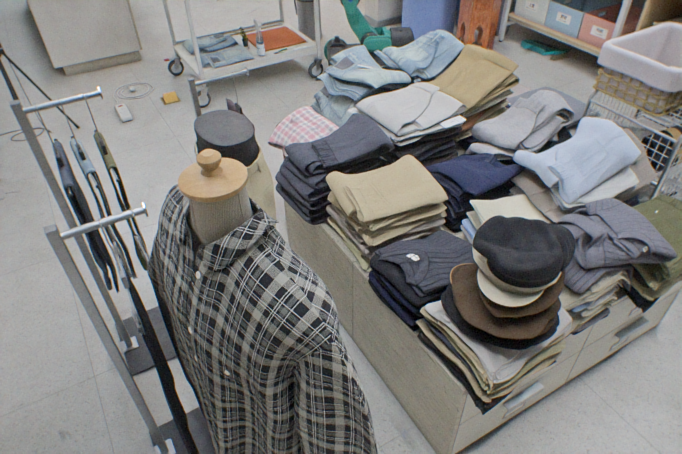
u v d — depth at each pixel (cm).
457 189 182.9
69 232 111.7
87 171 148.8
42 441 180.7
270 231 79.0
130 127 344.2
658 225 167.0
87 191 291.0
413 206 171.0
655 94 183.6
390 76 222.0
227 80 395.6
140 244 137.4
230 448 99.6
